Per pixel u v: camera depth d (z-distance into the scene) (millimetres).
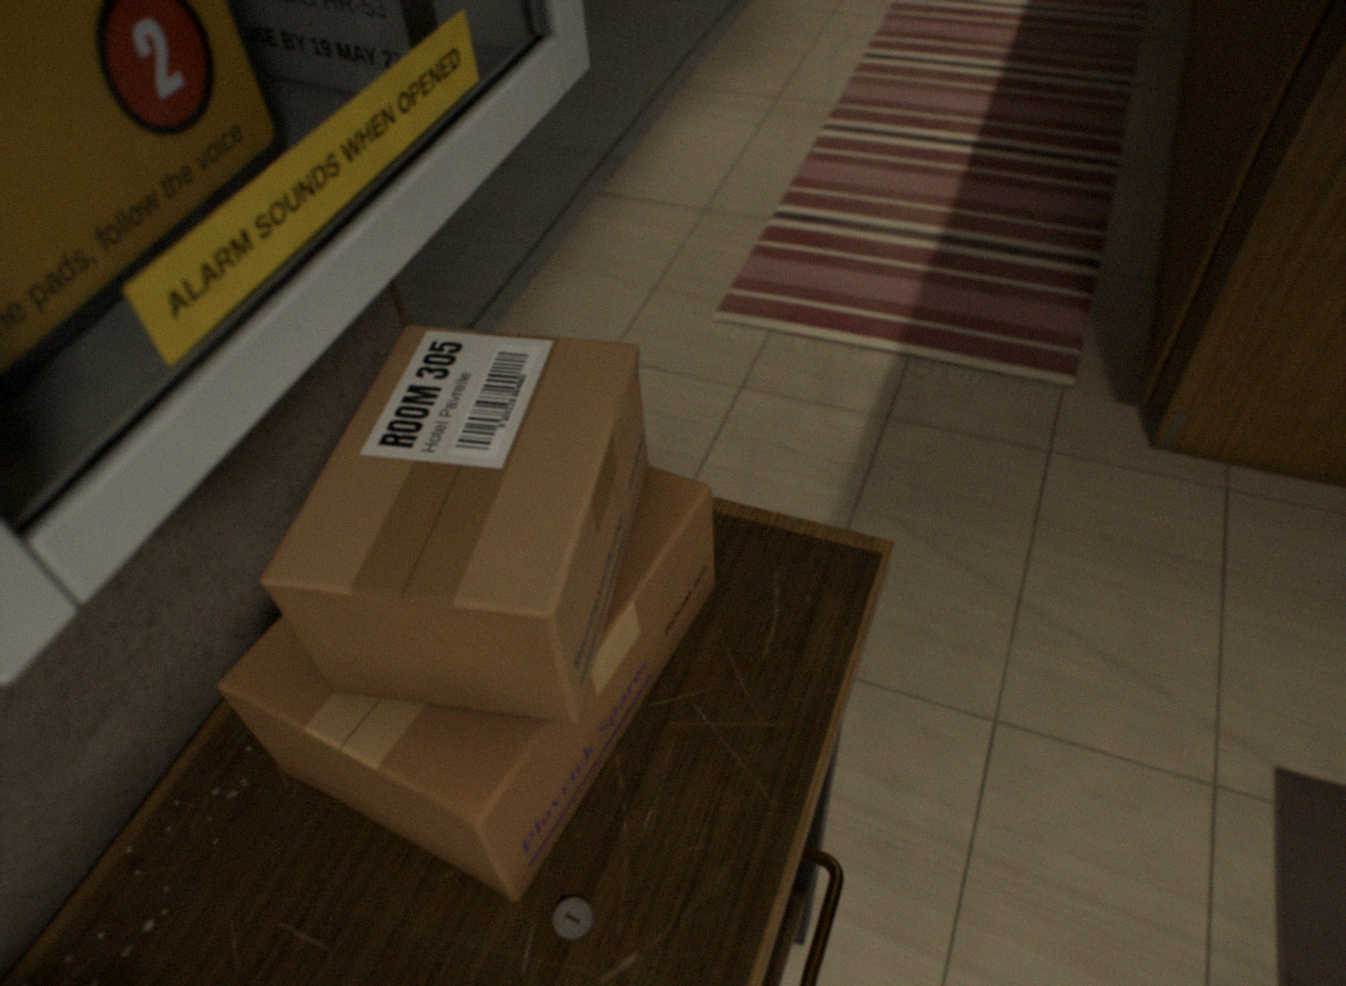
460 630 438
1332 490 1752
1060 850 1358
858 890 1339
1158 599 1622
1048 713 1497
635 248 2393
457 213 2534
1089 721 1484
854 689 1543
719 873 547
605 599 516
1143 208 2366
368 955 529
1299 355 1600
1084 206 2377
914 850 1370
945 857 1361
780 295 2223
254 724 542
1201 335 1640
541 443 484
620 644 543
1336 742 1438
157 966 532
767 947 520
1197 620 1591
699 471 1882
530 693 473
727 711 613
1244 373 1660
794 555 692
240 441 618
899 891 1335
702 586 647
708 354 2110
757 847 555
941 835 1382
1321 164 1382
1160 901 1305
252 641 678
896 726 1497
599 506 480
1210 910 1295
